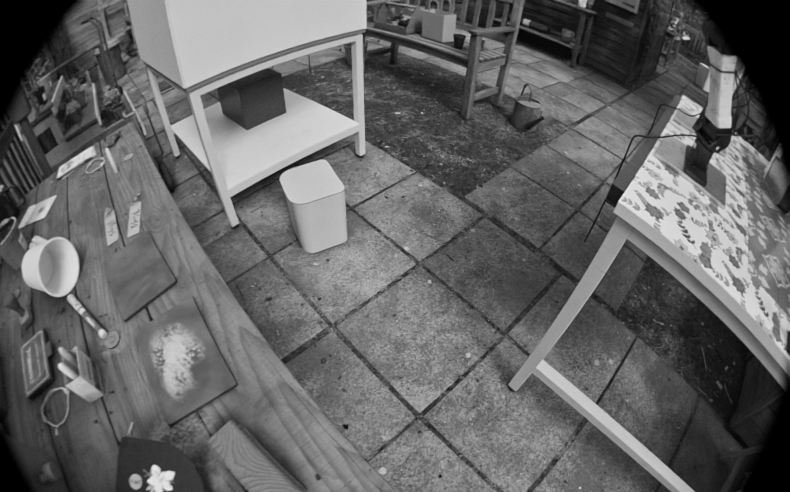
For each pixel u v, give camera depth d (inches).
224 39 40.26
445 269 59.74
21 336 15.31
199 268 19.08
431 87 104.20
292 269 59.49
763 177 28.98
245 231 64.82
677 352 49.24
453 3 86.91
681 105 38.51
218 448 11.93
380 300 55.92
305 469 12.98
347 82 106.19
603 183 76.98
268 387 15.10
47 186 25.92
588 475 38.68
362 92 66.26
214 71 42.68
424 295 56.57
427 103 96.73
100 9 151.93
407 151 80.53
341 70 113.39
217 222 66.45
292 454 13.34
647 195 22.39
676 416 42.09
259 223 66.02
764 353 15.47
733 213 22.42
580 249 63.16
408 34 90.93
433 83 106.48
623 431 34.16
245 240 63.43
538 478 39.36
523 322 53.65
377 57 122.20
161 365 15.13
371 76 109.36
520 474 39.78
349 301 55.88
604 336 51.77
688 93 150.96
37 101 37.60
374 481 12.78
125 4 164.39
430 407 45.96
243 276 58.49
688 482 34.93
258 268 59.54
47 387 13.65
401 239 63.69
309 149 66.54
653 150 27.07
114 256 19.35
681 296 56.60
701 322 52.71
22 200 25.00
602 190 75.07
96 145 29.78
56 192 24.97
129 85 128.95
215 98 104.21
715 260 18.62
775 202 25.11
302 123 71.49
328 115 73.44
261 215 67.23
